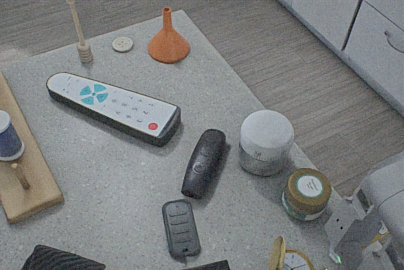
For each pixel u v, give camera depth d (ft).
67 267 1.432
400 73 5.415
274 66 6.511
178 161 1.800
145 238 1.588
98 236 1.587
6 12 7.124
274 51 6.718
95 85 1.962
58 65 2.128
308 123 5.846
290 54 6.685
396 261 0.944
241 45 6.783
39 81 2.058
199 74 2.117
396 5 5.081
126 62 2.155
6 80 1.996
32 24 6.955
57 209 1.650
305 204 1.547
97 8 7.255
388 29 5.320
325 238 1.607
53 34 6.820
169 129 1.809
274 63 6.551
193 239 1.562
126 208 1.660
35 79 2.066
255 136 1.636
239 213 1.661
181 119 1.939
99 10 7.224
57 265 1.438
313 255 1.565
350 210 1.058
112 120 1.841
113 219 1.631
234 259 1.548
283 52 6.709
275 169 1.731
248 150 1.669
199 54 2.205
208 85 2.073
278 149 1.625
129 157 1.805
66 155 1.803
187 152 1.829
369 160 5.500
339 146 5.623
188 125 1.919
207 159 1.716
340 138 5.704
